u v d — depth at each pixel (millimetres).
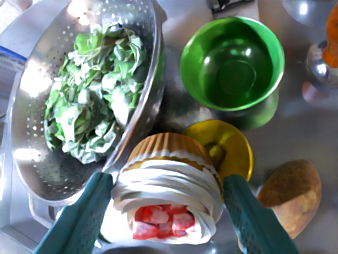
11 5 335
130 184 95
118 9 238
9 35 398
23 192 537
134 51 198
